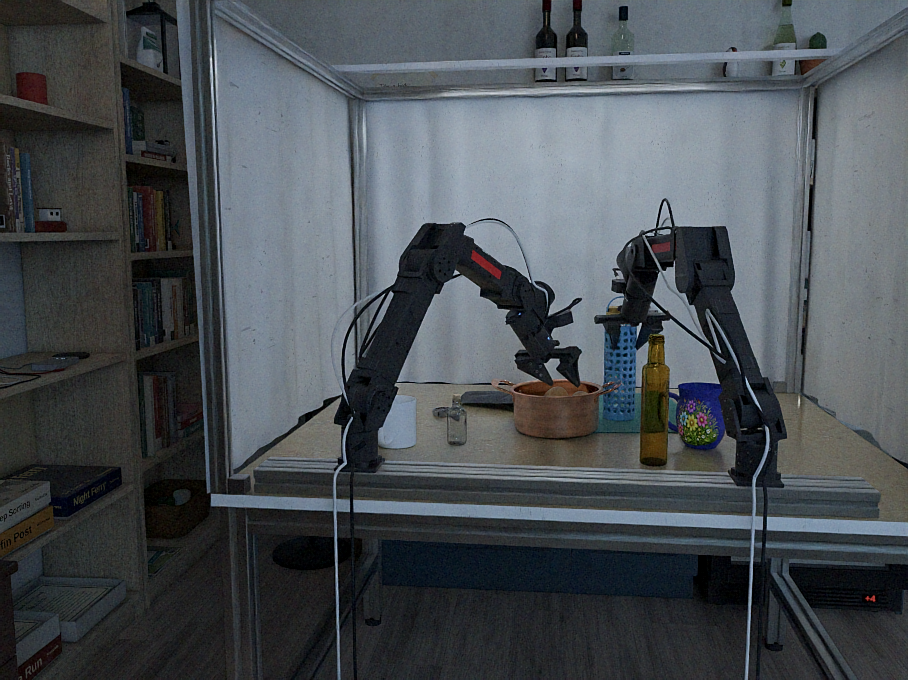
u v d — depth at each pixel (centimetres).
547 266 226.2
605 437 171.1
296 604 252.5
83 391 235.6
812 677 210.0
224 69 142.2
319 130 199.7
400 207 229.4
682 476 130.2
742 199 217.0
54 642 201.7
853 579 235.7
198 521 295.3
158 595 257.8
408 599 255.5
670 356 223.3
